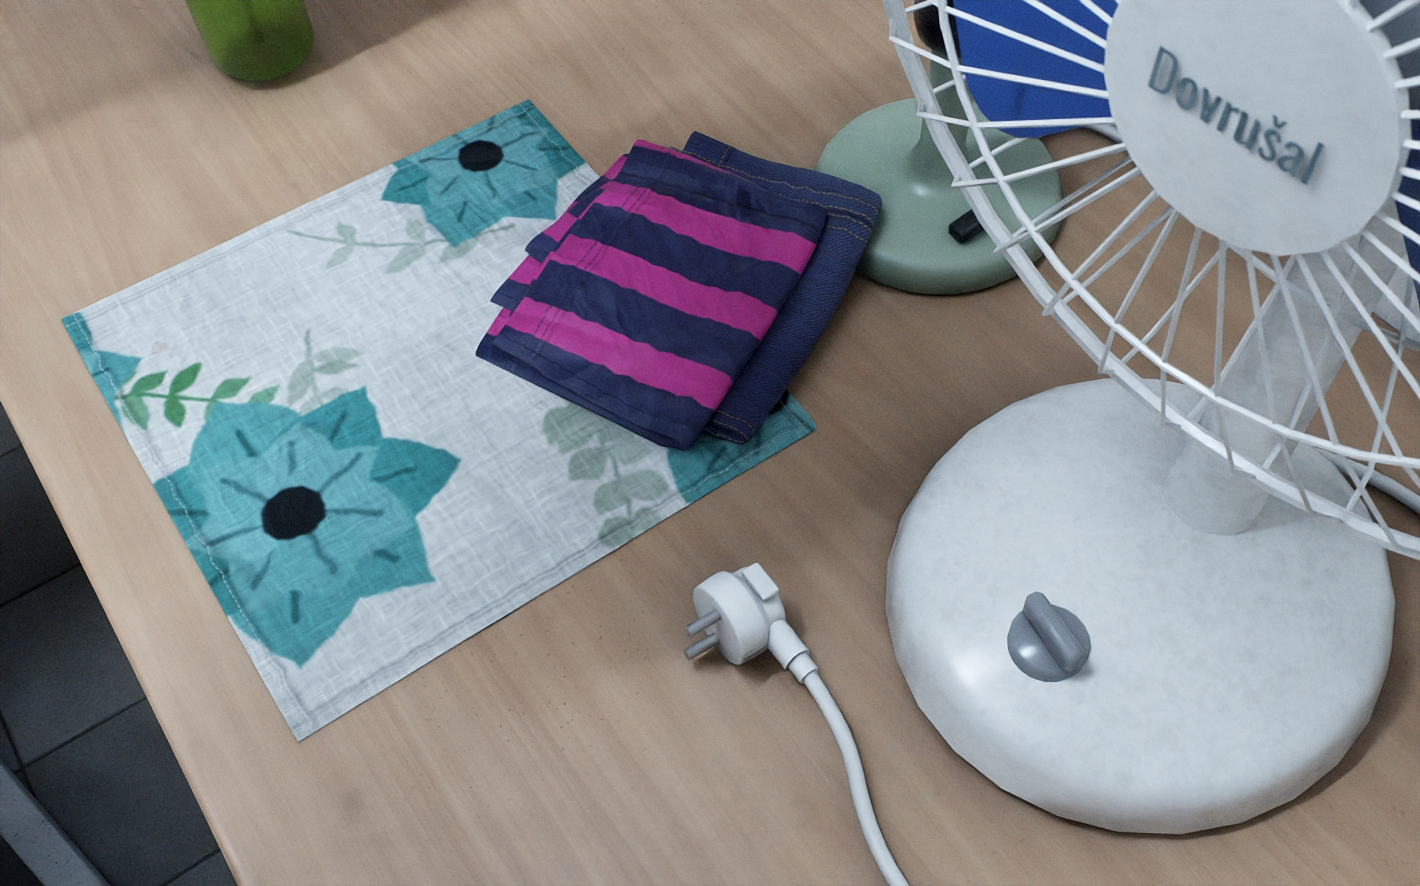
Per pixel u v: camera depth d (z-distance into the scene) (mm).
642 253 664
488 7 801
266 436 633
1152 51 310
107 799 1436
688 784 534
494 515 605
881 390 638
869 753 539
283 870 521
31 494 1651
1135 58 315
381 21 797
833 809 527
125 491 619
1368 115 276
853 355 650
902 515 590
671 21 790
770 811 527
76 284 690
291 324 670
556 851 521
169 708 559
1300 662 518
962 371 643
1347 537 549
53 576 1588
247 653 572
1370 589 537
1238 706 509
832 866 515
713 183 680
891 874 505
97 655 1529
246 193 722
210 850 1402
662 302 648
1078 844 517
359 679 563
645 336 639
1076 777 503
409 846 524
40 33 798
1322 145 286
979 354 648
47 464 629
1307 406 486
